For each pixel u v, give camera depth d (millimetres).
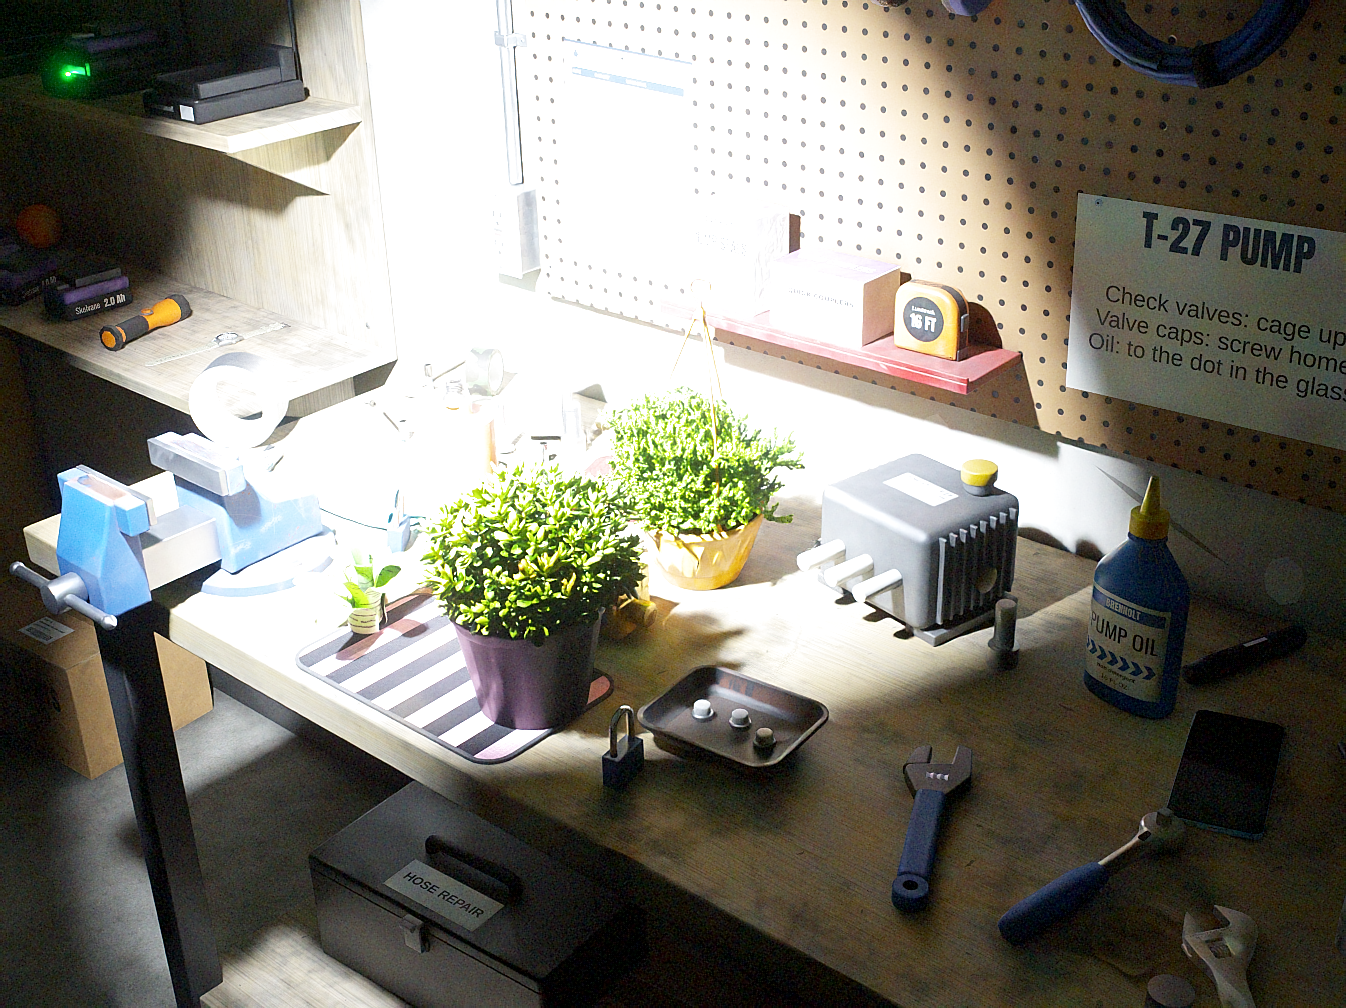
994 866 1252
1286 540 1545
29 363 3205
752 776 1366
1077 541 1705
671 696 1437
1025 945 1172
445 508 1371
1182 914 1197
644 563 1582
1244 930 1160
